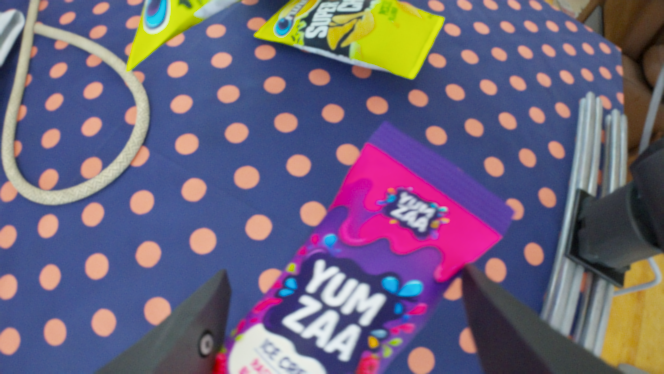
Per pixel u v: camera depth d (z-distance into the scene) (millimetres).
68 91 298
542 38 402
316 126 308
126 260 245
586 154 308
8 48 293
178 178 276
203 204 270
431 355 242
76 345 216
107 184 267
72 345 215
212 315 97
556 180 315
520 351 75
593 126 329
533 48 390
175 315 88
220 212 269
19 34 322
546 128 340
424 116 325
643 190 186
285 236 267
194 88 311
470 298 103
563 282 253
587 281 272
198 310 90
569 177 319
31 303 221
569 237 265
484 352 93
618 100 379
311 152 297
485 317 92
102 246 247
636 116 1001
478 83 352
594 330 239
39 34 324
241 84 318
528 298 266
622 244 221
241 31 345
